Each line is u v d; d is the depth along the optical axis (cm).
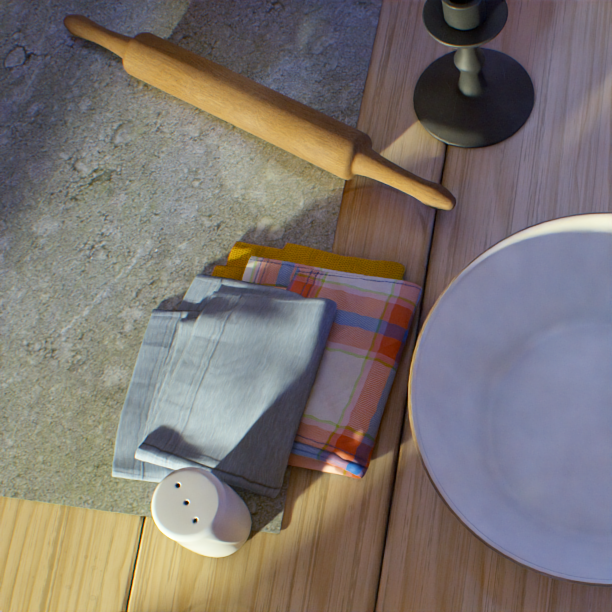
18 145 82.7
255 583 71.1
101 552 72.3
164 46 80.3
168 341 76.2
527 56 82.5
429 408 66.1
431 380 66.7
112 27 85.7
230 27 84.9
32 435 75.0
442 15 71.6
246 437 71.7
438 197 75.9
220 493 65.7
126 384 75.8
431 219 78.6
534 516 70.2
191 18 85.4
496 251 67.3
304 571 71.2
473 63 75.8
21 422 75.4
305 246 77.8
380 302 74.5
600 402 72.5
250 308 74.7
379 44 83.6
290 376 71.9
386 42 83.6
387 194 79.4
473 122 79.9
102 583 71.6
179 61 79.6
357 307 74.6
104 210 80.3
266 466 71.1
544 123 80.5
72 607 71.2
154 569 71.7
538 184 79.0
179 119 82.4
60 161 81.9
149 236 79.3
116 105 83.2
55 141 82.5
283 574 71.2
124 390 75.7
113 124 82.7
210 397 73.0
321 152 77.0
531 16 83.7
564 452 71.6
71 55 85.1
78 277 78.6
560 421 72.2
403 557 71.1
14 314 78.0
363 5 84.7
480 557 70.8
